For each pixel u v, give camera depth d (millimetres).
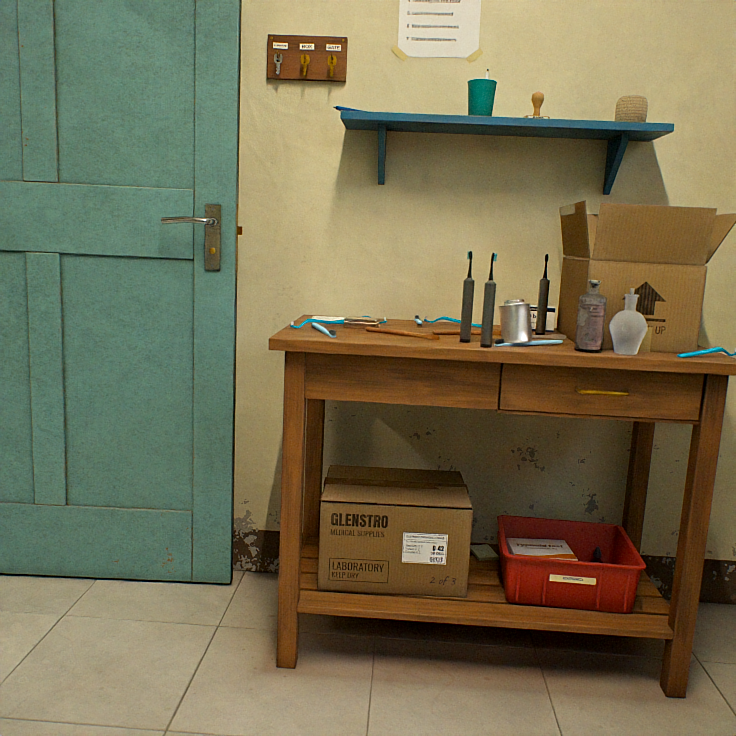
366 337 1613
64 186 1883
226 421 1991
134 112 1858
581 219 1605
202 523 2042
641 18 1859
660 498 2071
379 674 1690
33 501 2040
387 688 1639
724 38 1856
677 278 1561
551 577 1700
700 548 1591
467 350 1514
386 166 1956
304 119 1947
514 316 1572
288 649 1686
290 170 1971
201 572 2067
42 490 2026
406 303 2016
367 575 1739
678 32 1859
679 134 1901
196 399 1980
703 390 1542
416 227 1979
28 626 1822
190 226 1900
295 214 1991
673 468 2054
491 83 1796
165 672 1660
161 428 2003
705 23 1852
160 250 1911
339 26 1902
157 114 1859
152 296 1940
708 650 1860
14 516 2040
